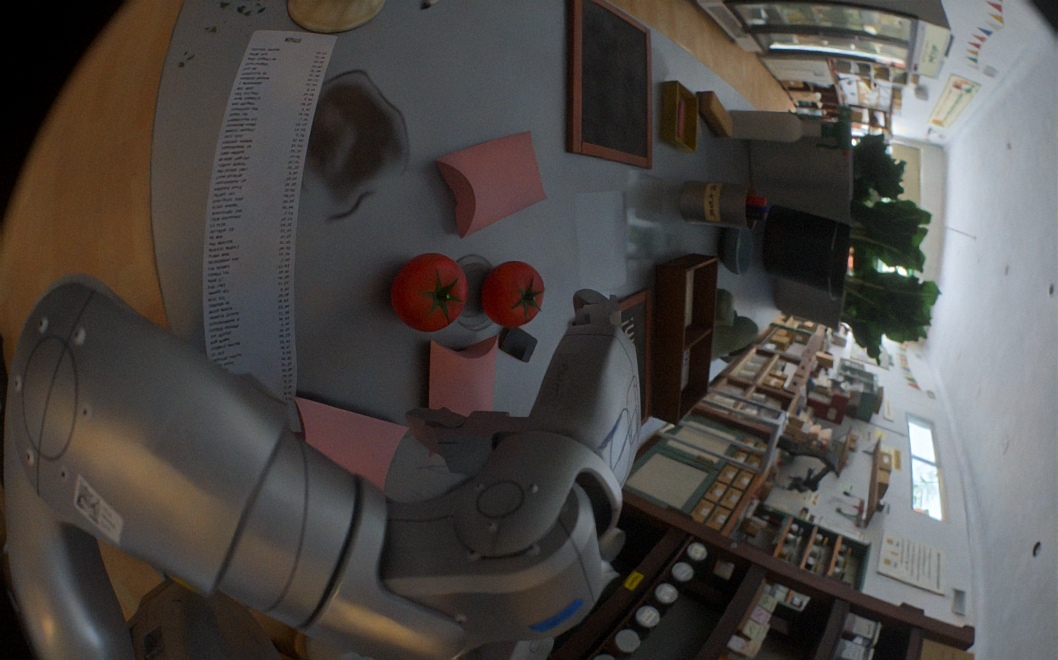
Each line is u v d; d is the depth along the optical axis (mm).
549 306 407
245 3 67
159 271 120
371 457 264
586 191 393
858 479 2931
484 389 338
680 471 2524
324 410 234
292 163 170
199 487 56
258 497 70
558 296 413
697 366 729
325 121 174
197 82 82
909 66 1337
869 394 3613
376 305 261
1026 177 1193
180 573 50
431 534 118
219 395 65
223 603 197
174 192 110
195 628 133
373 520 98
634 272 513
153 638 103
